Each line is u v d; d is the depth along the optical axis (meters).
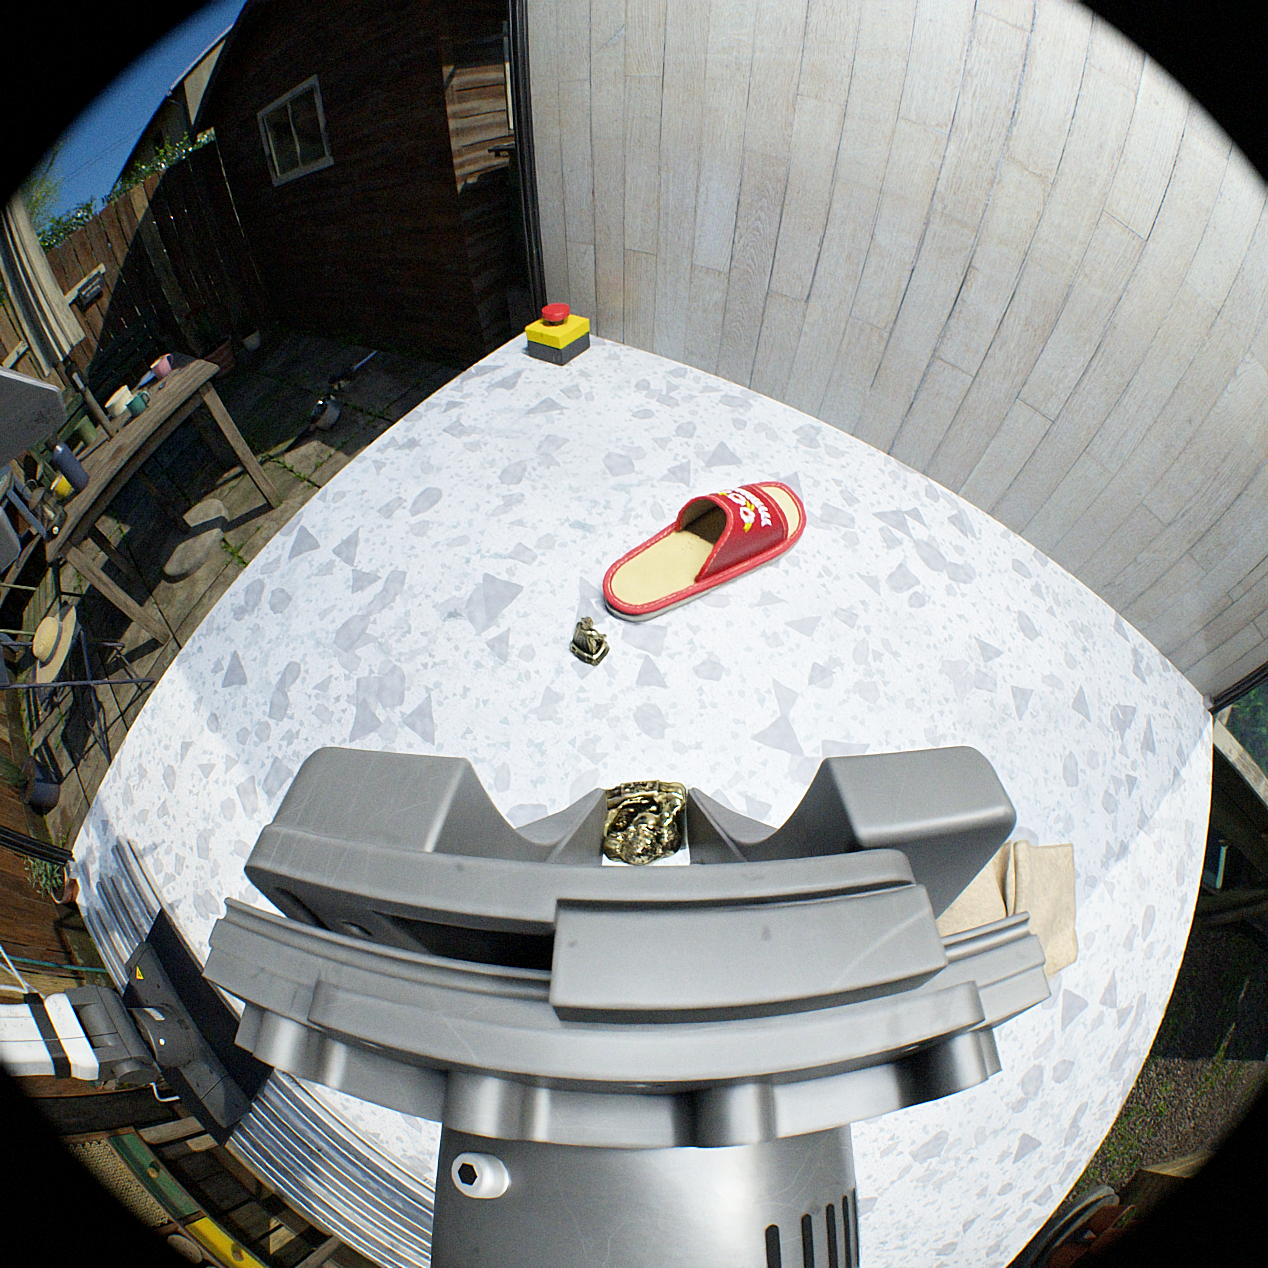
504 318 2.032
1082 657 0.466
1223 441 0.235
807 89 0.259
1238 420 0.202
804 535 0.528
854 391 0.558
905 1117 0.251
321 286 2.148
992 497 0.540
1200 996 0.684
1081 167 0.161
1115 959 0.290
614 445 0.586
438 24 0.590
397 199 1.431
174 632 1.447
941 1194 0.187
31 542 1.318
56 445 0.694
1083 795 0.387
